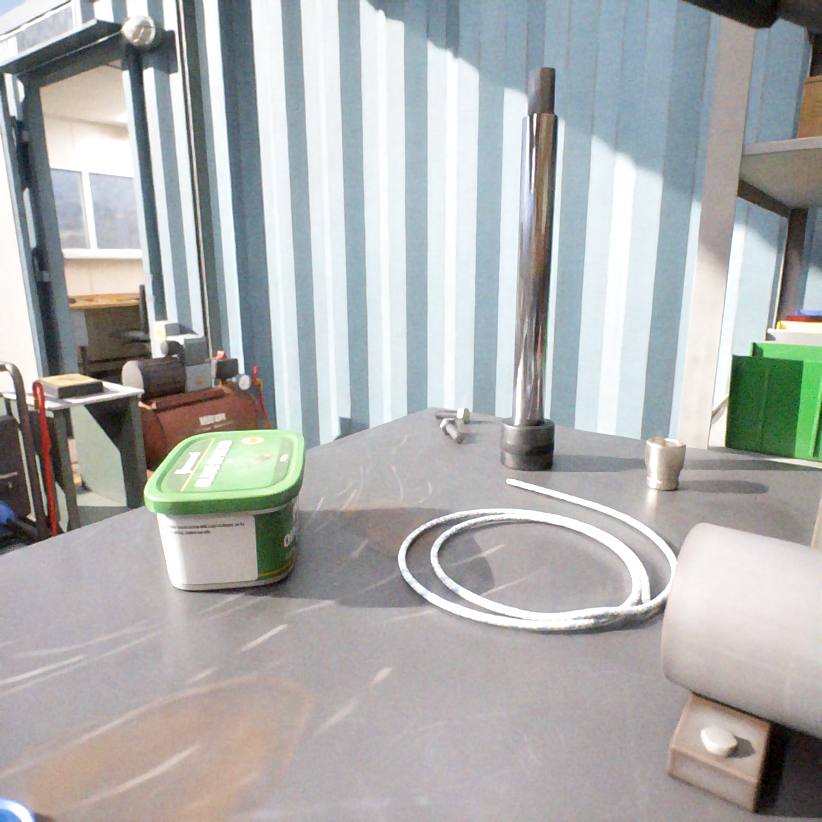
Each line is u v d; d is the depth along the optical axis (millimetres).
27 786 224
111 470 2038
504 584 361
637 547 405
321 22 2135
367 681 279
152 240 3003
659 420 1734
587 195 1741
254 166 2497
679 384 1696
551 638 309
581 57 1661
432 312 2135
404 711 260
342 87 2133
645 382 1715
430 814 212
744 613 219
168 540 346
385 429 692
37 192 3526
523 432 545
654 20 1527
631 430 1765
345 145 2178
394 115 2027
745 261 1513
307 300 2466
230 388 2380
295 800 217
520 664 289
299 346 2517
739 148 630
